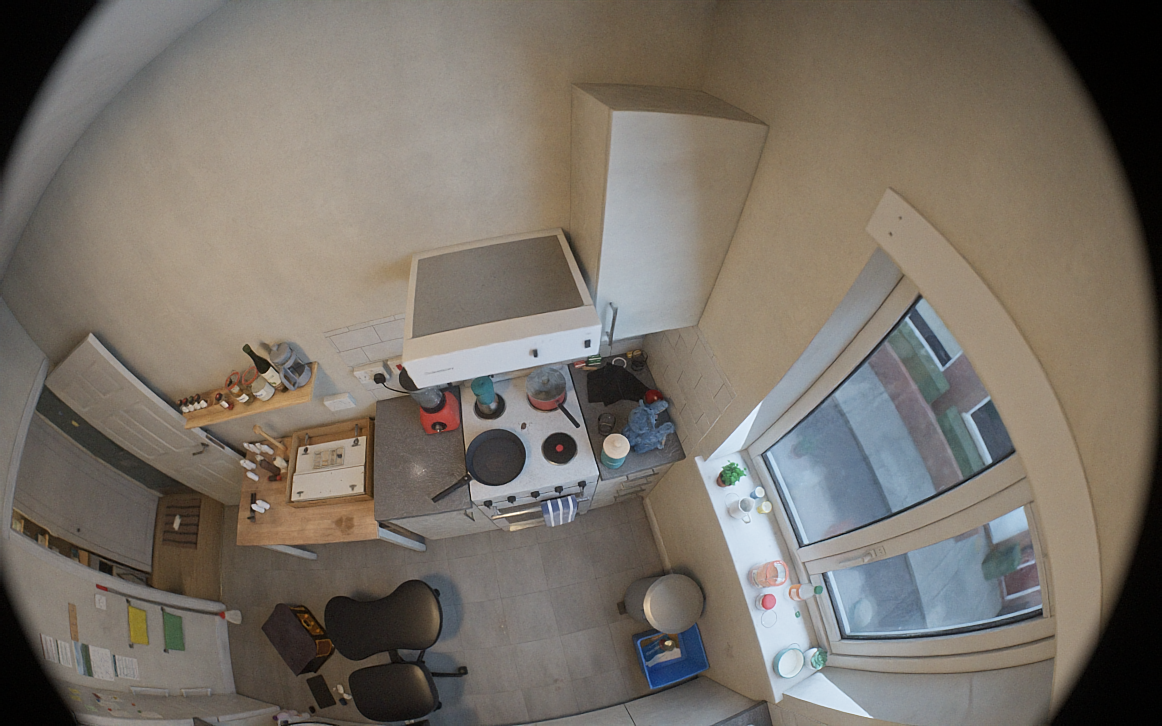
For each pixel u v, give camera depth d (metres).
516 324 0.854
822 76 0.397
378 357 1.383
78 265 0.391
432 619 1.469
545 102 0.748
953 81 0.160
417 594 1.539
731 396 1.051
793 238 0.655
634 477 1.654
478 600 1.873
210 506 2.014
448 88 0.657
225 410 1.144
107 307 0.601
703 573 1.433
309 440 1.661
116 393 0.795
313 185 0.742
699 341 1.193
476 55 0.604
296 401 1.181
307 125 0.601
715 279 1.006
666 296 1.027
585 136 0.727
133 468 1.469
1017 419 0.207
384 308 1.190
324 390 1.465
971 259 0.264
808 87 0.443
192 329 0.916
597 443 1.519
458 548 2.058
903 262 0.387
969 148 0.196
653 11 0.558
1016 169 0.131
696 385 1.281
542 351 0.885
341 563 1.932
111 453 1.225
